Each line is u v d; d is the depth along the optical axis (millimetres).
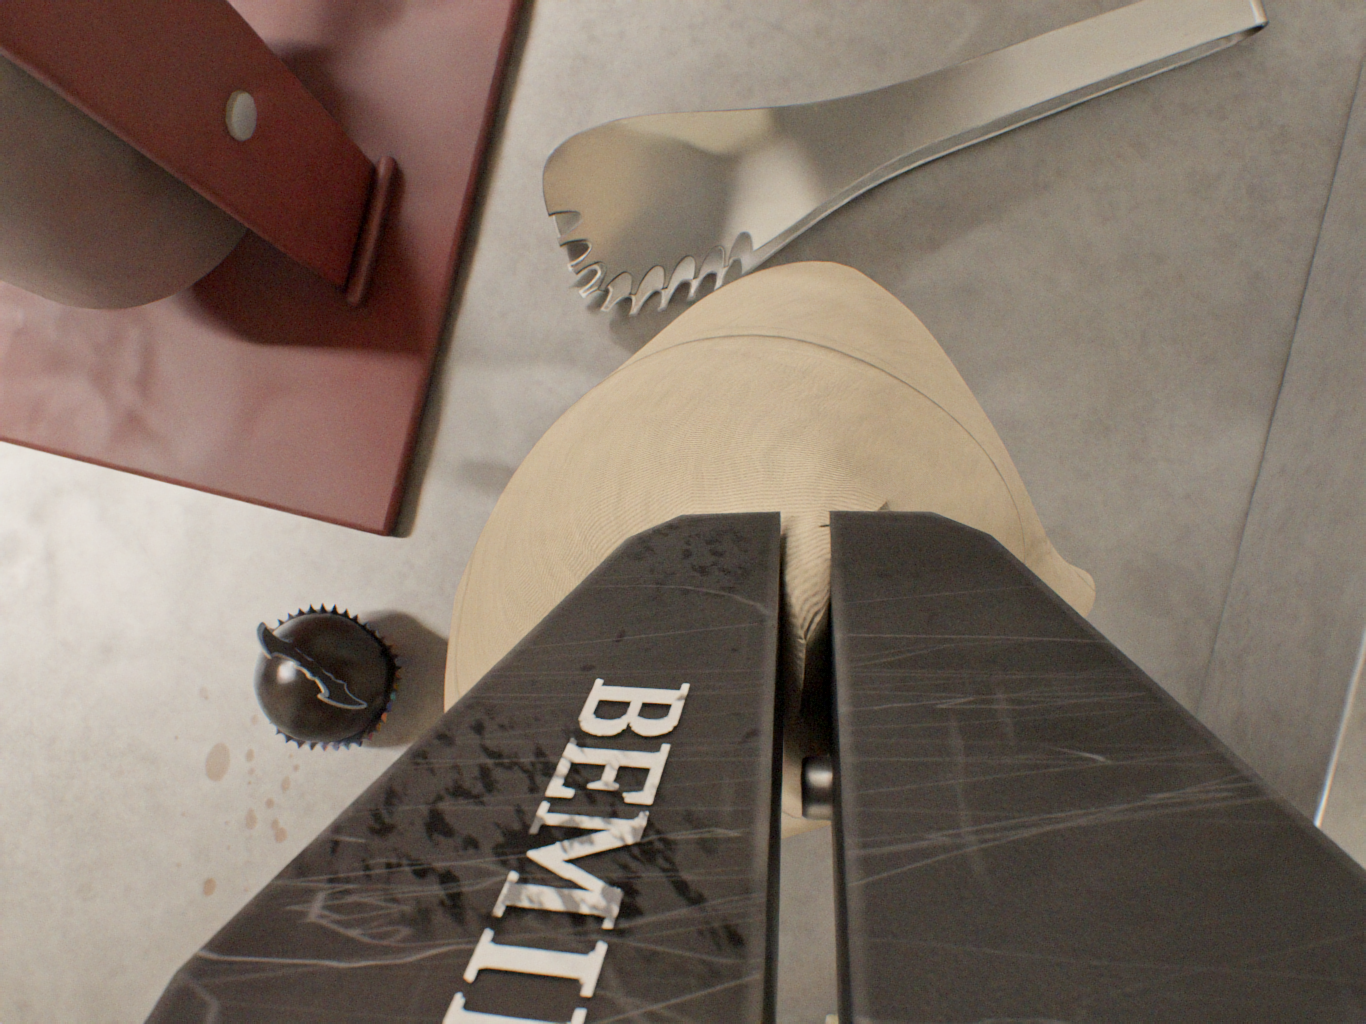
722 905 61
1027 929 58
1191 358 345
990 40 349
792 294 210
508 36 352
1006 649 82
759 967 57
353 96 354
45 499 368
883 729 74
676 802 69
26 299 361
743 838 66
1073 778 69
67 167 242
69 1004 367
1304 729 280
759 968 57
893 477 120
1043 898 60
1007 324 349
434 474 360
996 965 56
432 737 77
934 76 327
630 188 319
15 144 226
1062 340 348
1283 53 344
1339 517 289
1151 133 346
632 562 98
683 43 356
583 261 321
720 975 57
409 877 65
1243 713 314
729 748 73
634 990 57
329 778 362
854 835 65
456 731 78
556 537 155
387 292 353
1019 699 76
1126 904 60
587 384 357
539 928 61
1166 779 68
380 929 62
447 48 352
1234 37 342
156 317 358
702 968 57
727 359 168
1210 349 345
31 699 369
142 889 366
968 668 80
